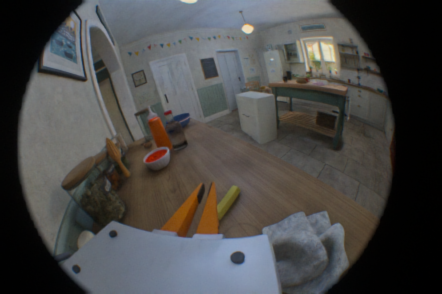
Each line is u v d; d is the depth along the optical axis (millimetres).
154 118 454
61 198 155
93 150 448
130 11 943
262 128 1855
